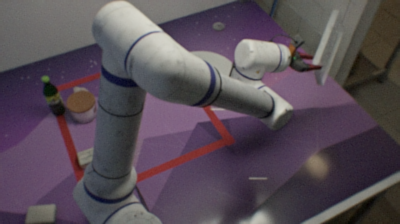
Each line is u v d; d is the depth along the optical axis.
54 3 1.762
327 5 2.128
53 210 1.399
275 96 1.247
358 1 1.908
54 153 1.593
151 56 0.750
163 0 2.035
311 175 1.542
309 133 1.673
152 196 1.475
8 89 1.815
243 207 1.451
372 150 1.621
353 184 1.518
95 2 1.856
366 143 1.643
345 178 1.535
